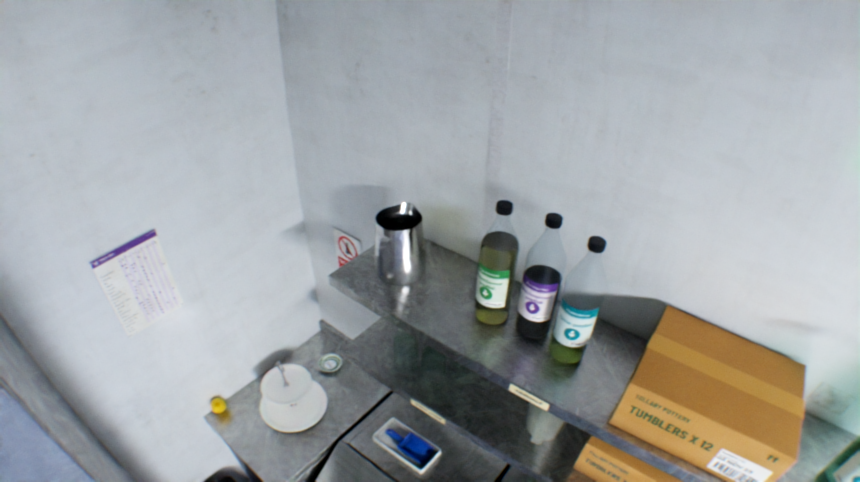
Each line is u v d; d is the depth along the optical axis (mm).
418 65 1028
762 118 629
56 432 739
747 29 585
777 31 557
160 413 1403
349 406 1655
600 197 895
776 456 583
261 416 1593
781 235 684
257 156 1404
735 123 662
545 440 1058
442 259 1206
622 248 913
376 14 1031
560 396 849
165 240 1235
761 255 722
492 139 996
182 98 1125
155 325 1293
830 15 499
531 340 974
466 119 1017
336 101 1262
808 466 665
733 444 629
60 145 903
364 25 1069
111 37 909
